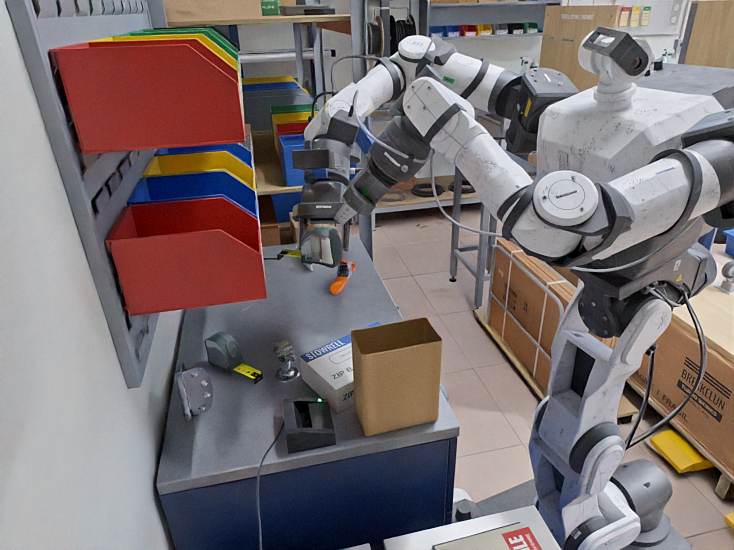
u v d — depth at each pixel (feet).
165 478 2.633
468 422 7.000
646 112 2.615
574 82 7.751
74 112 1.935
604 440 3.709
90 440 1.928
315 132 3.282
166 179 3.033
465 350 8.449
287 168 5.121
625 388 7.437
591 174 2.751
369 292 4.280
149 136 2.031
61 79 1.948
